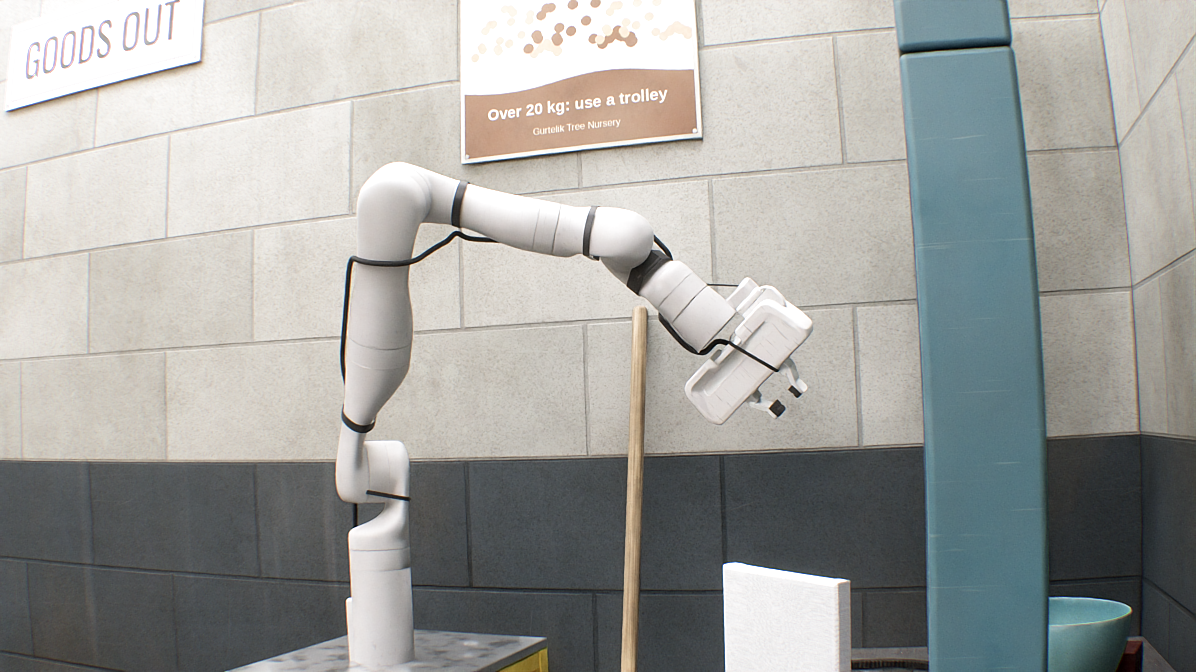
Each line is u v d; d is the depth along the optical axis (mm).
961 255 671
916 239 683
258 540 1973
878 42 1691
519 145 1852
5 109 2255
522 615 1808
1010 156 665
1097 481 1549
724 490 1721
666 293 1392
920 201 681
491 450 1843
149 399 2071
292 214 1993
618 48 1810
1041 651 639
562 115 1832
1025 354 655
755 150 1741
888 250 1668
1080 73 1590
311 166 1987
